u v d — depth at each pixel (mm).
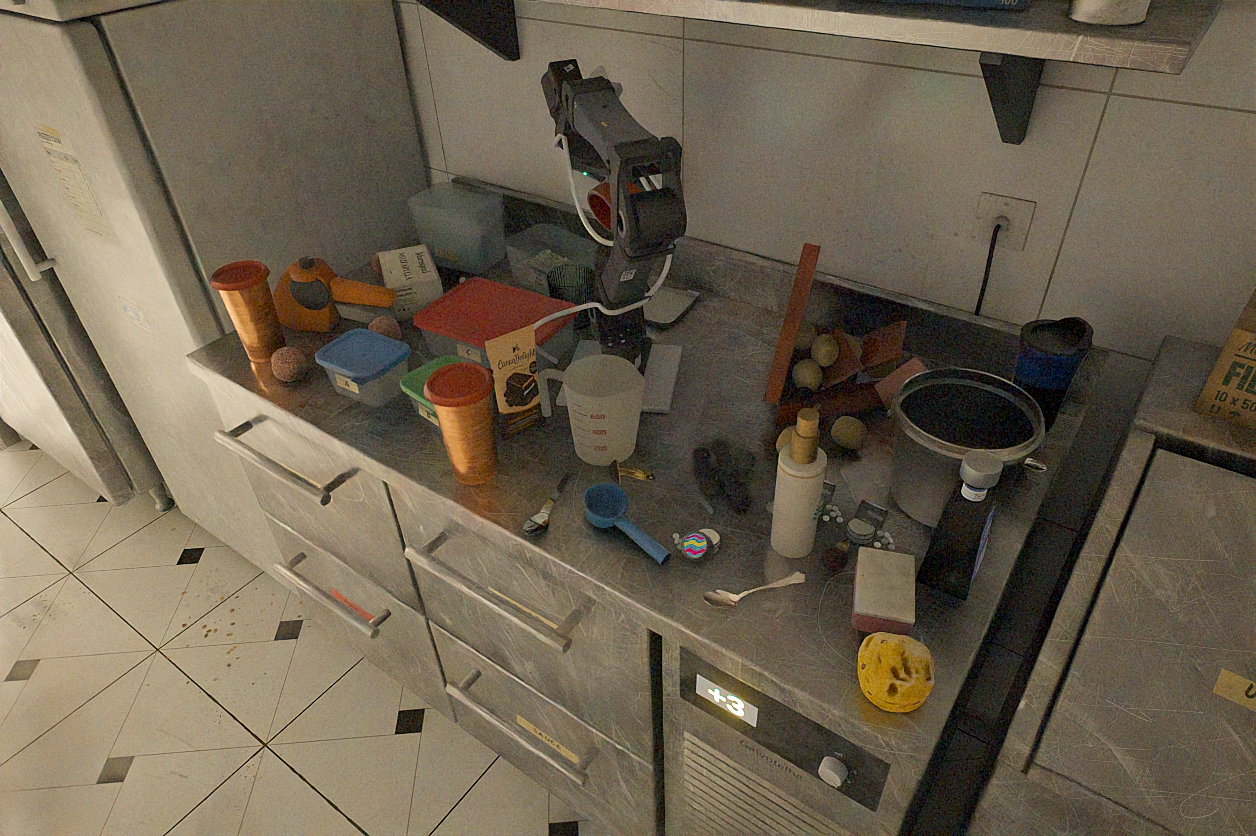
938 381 1077
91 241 1618
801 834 1067
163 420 1967
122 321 1762
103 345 1936
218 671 1961
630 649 1062
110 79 1303
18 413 2375
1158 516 930
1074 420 1206
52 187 1589
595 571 1010
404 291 1481
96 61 1278
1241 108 969
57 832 1666
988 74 917
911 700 821
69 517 2411
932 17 877
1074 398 1234
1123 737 865
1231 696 844
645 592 981
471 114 1736
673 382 1304
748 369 1343
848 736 856
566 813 1656
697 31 1330
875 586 926
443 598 1349
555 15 1477
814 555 1017
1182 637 879
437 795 1696
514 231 1787
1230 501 910
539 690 1314
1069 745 879
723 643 918
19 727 1862
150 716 1871
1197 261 1080
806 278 1170
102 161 1386
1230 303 1083
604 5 1098
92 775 1762
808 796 1010
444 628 1420
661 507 1095
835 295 1388
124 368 1933
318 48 1573
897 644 847
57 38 1246
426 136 1858
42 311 1931
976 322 1264
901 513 1068
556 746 1396
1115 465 969
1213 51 957
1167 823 825
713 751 1091
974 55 1108
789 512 969
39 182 1617
